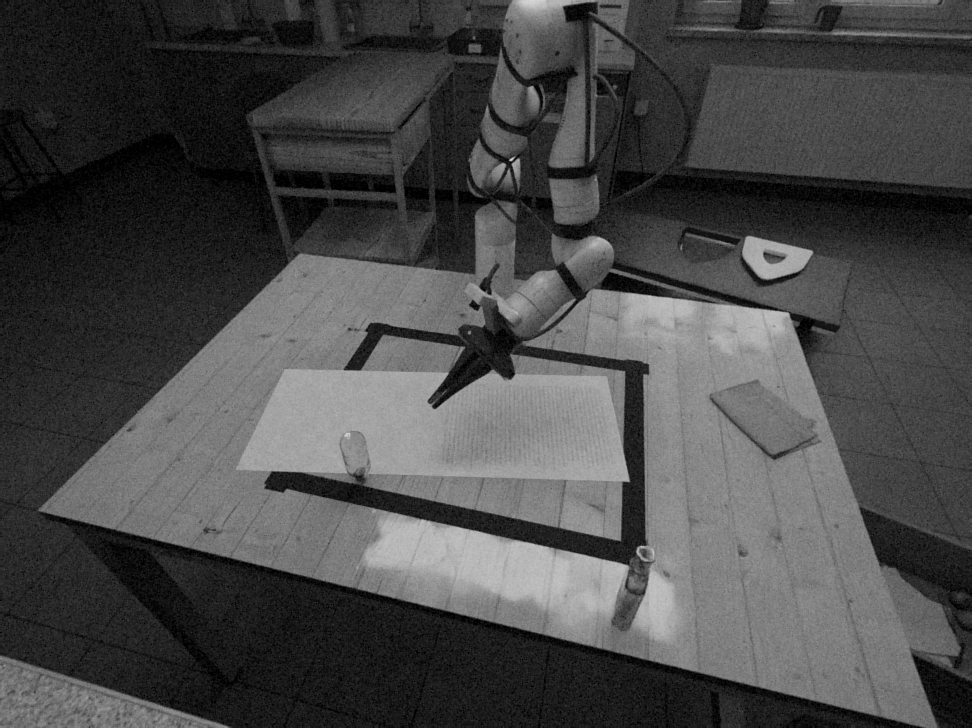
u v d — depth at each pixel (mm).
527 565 733
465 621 694
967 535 1625
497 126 835
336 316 1193
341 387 1012
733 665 634
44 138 3534
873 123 3060
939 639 1374
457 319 1181
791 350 1090
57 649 1387
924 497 1731
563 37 637
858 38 2888
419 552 749
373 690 1309
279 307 1222
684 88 3279
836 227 3222
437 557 743
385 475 853
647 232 2711
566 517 791
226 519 792
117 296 2681
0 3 3169
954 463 1837
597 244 789
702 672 628
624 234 2697
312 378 1032
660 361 1066
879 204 3435
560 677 1329
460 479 846
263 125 1702
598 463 868
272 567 733
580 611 684
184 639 1134
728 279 2363
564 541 761
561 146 730
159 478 851
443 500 816
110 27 3865
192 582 1525
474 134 3163
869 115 3040
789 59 3060
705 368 1049
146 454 889
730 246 2699
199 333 2438
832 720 649
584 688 1310
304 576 725
